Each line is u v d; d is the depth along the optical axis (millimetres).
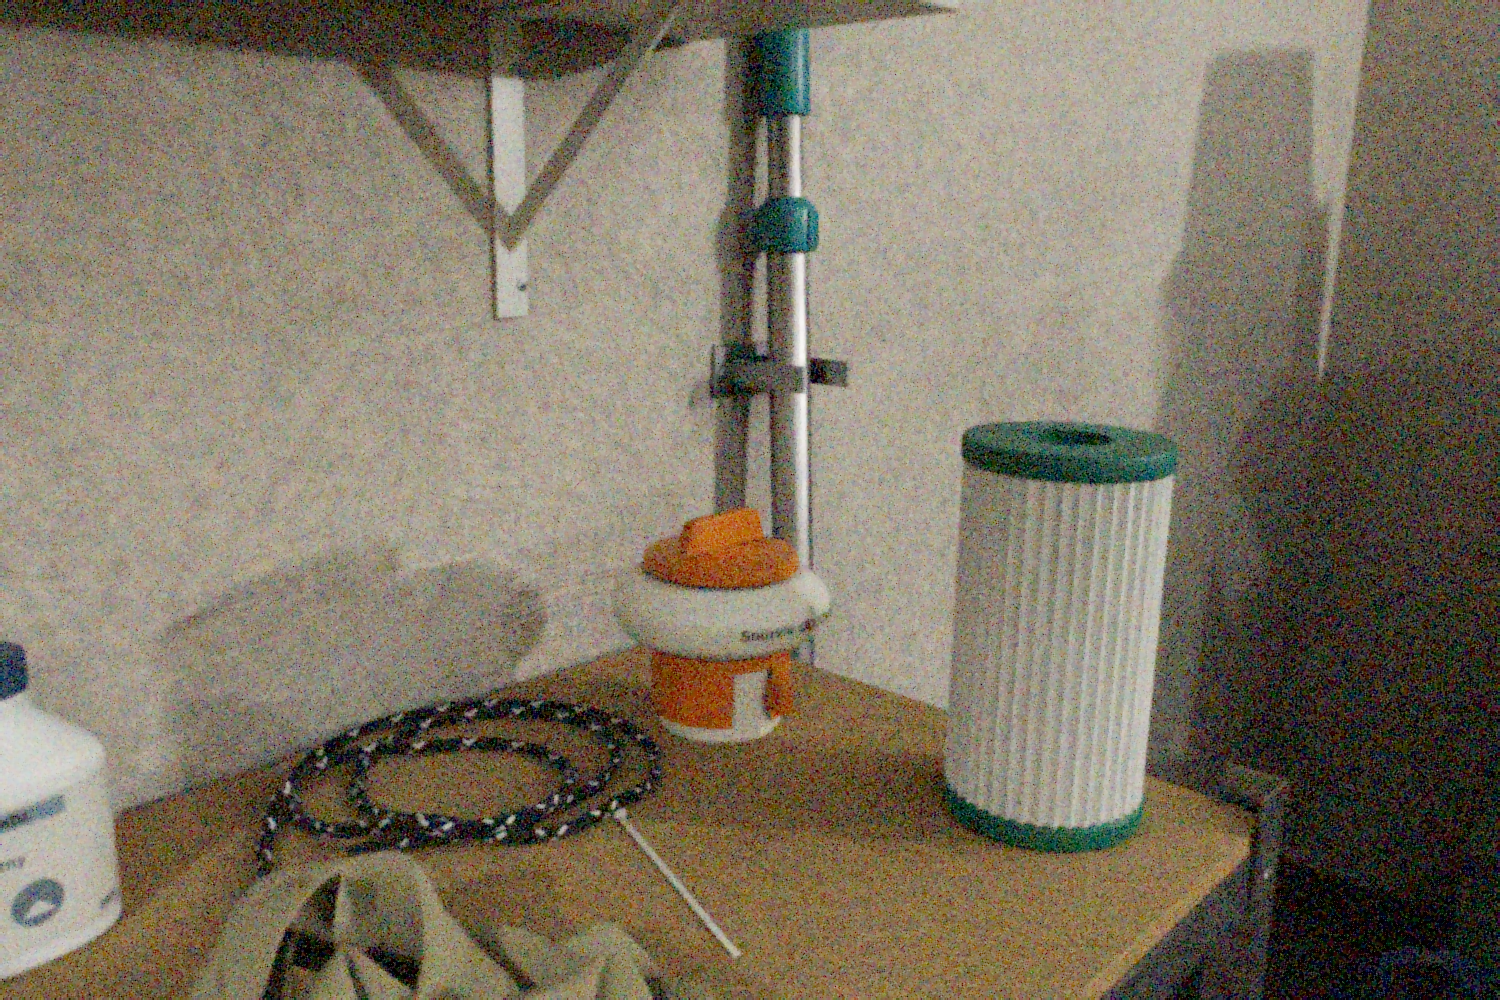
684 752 710
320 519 700
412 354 727
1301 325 1853
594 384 835
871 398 1073
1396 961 1559
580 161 795
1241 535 1811
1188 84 1433
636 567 737
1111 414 1427
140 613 633
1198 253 1532
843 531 1075
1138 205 1390
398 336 718
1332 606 2006
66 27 564
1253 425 1773
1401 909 2004
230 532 662
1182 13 1392
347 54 666
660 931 532
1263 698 2012
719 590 691
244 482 663
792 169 886
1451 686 1903
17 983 489
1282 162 1689
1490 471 1821
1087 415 1382
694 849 602
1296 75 1674
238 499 662
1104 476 561
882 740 731
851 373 1046
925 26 1043
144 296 609
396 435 728
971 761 622
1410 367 1873
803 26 767
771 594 693
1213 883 594
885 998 489
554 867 583
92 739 515
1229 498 1750
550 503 824
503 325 772
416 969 436
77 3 566
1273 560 1936
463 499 771
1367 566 1960
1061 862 596
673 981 422
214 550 657
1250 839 626
